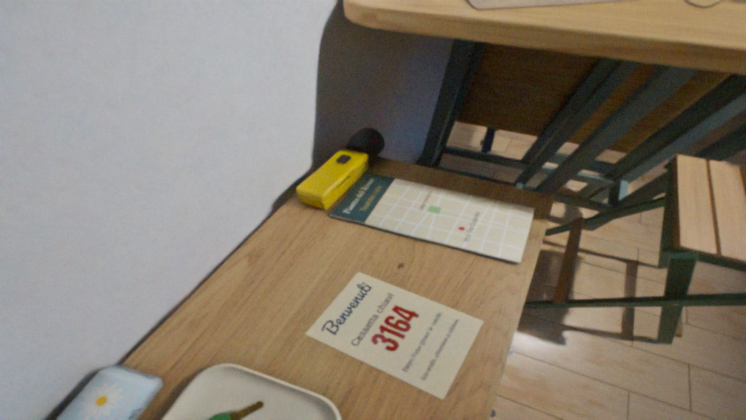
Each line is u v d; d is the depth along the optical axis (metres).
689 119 0.711
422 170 0.374
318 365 0.238
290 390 0.221
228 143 0.240
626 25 0.210
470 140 1.276
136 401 0.207
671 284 0.499
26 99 0.127
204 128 0.213
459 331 0.251
